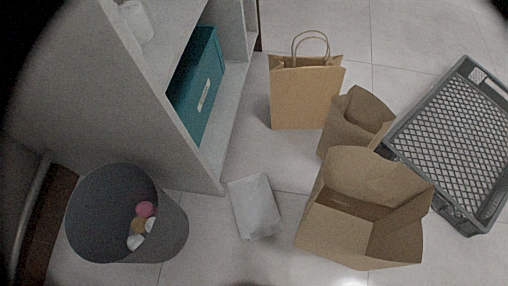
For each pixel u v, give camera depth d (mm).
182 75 810
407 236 455
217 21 693
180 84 796
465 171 795
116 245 654
